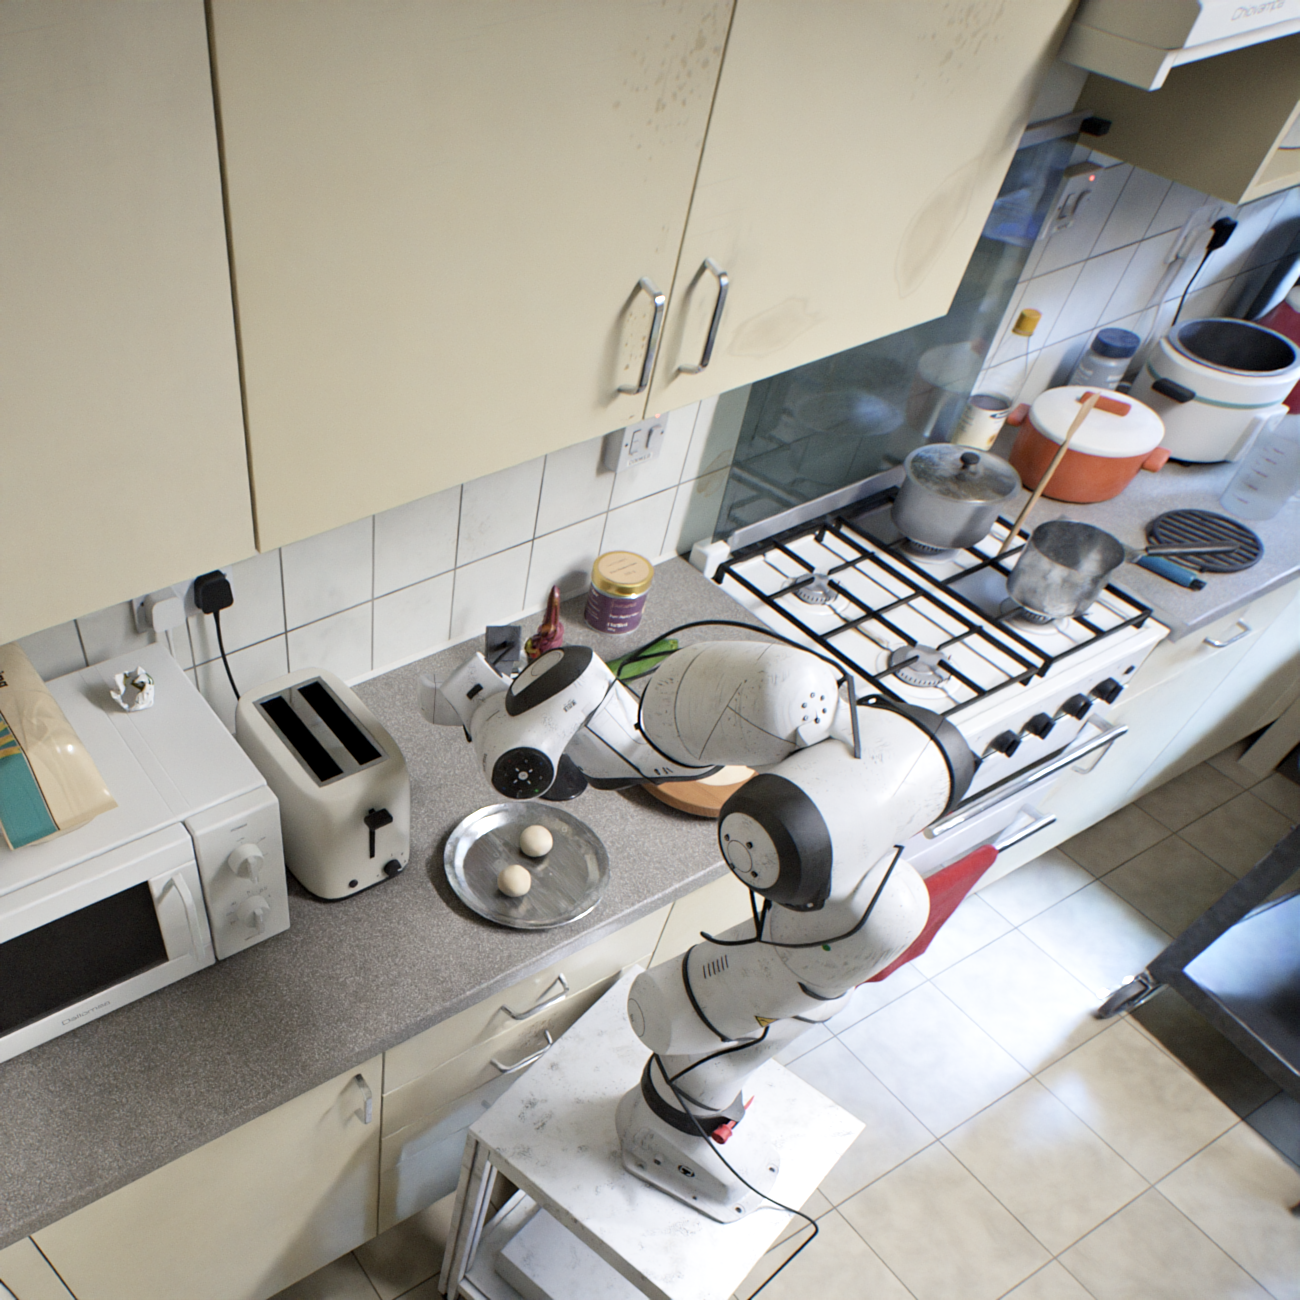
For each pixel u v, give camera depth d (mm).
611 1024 1533
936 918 2079
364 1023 1326
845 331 1224
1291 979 2211
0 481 846
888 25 962
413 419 1006
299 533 1033
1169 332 1978
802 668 857
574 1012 1646
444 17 768
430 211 868
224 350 863
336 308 886
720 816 875
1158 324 2149
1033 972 2462
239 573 1423
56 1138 1239
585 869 1464
